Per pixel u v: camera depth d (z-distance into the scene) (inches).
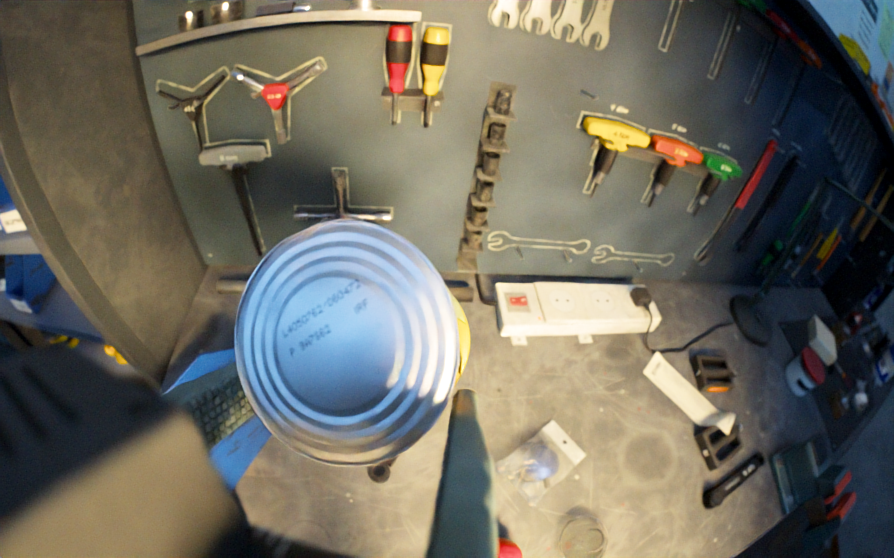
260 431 14.37
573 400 19.29
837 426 17.13
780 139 16.14
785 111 13.92
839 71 10.03
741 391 20.33
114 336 12.02
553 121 16.58
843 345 23.07
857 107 11.82
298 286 4.08
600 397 19.55
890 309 28.36
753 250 25.10
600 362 21.33
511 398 19.06
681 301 26.36
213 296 20.88
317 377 3.87
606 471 16.29
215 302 20.58
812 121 14.36
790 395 20.08
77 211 9.05
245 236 20.62
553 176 19.17
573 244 23.35
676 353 22.42
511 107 15.87
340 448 3.73
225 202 18.47
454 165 18.36
